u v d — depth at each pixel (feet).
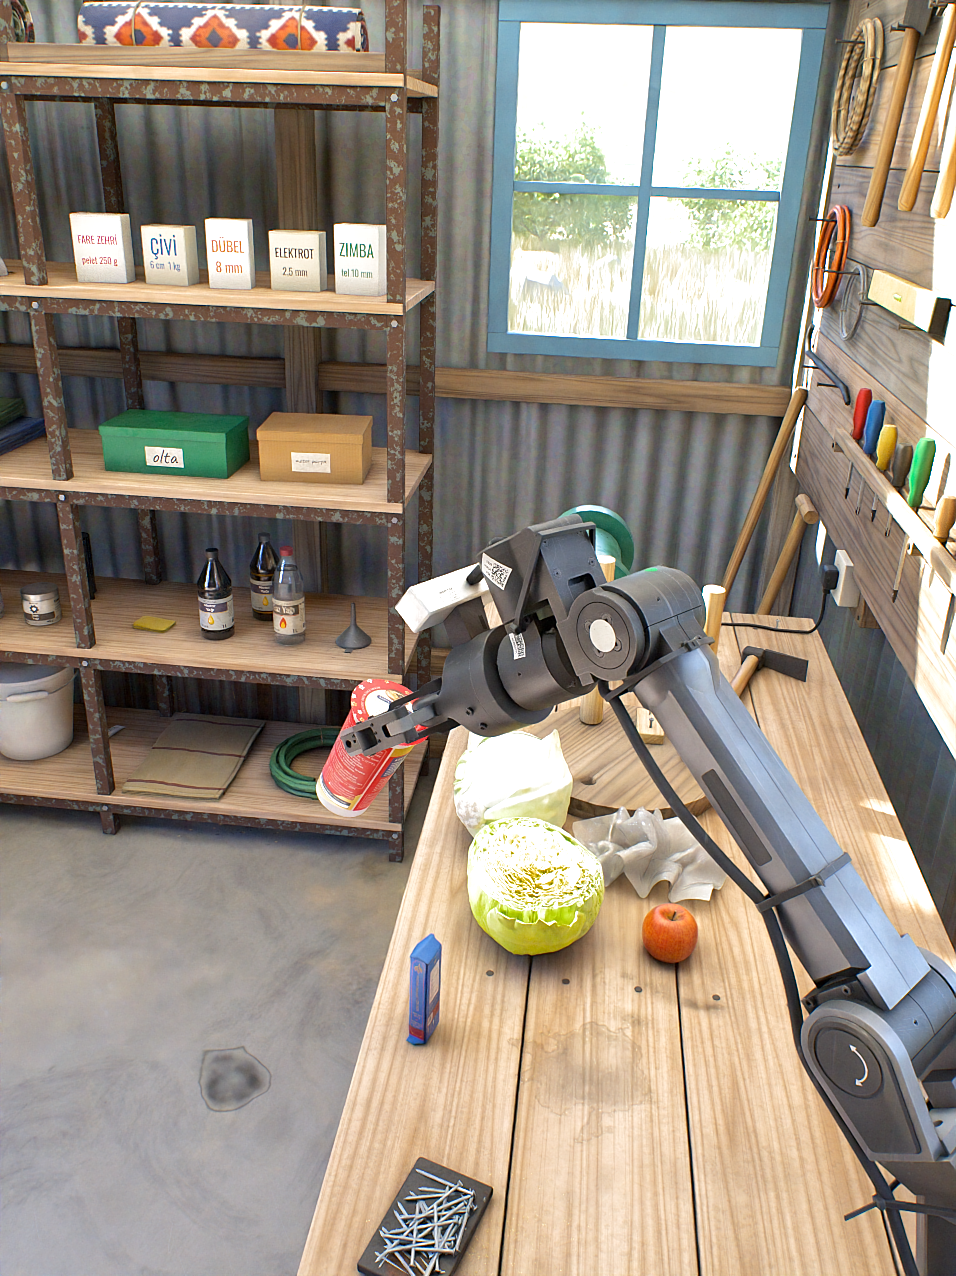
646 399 8.850
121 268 7.582
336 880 8.829
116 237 7.495
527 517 9.591
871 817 4.864
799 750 5.393
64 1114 6.640
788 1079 3.463
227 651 8.584
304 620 8.704
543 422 9.233
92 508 10.072
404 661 8.363
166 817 9.157
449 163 8.453
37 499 8.041
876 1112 1.882
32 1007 7.442
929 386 5.184
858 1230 2.983
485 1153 3.172
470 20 8.032
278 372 9.119
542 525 2.253
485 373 8.918
